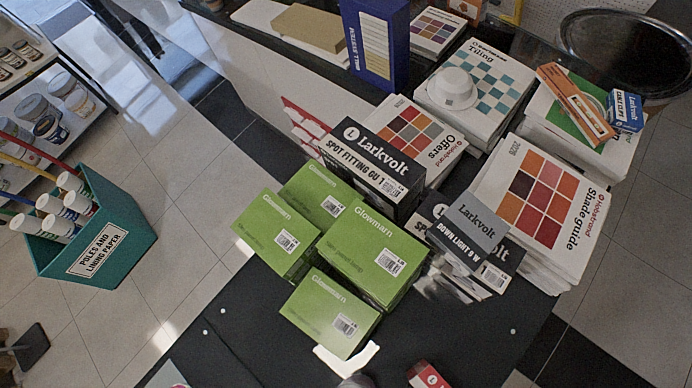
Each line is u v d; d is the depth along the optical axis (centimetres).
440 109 71.8
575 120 61.9
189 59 272.3
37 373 161.8
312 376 59.7
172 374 62.0
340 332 48.7
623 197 162.5
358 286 51.2
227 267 179.4
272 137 215.1
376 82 86.7
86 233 142.3
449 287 60.2
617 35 104.4
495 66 74.8
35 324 174.1
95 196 147.3
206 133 226.2
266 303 67.7
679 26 216.6
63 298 183.0
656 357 124.9
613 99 60.0
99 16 369.5
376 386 57.4
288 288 68.6
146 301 175.4
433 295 64.0
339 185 60.0
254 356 62.7
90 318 174.0
